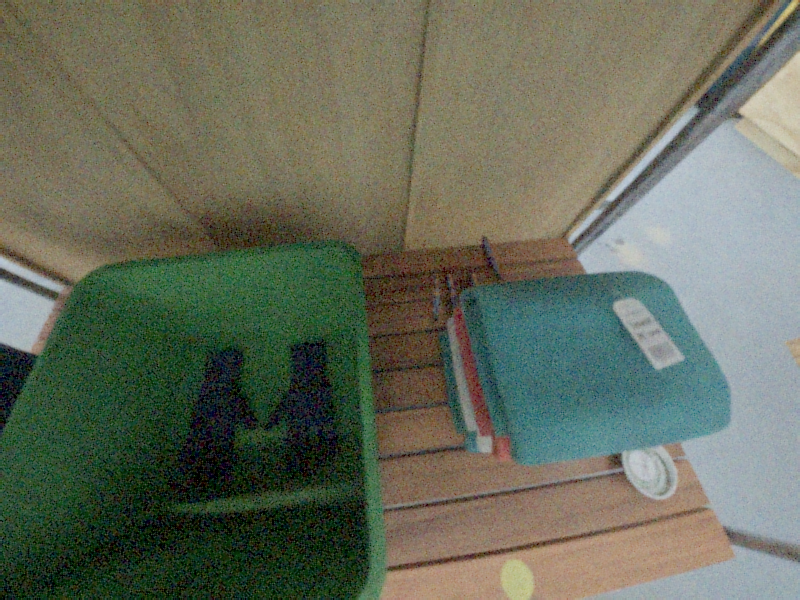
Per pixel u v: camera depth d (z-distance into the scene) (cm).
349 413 46.1
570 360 29.1
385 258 63.1
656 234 95.2
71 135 33.8
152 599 22.1
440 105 36.8
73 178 39.3
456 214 57.6
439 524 38.8
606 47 31.8
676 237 94.7
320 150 41.0
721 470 58.8
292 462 41.3
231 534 34.6
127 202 44.8
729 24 29.6
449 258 62.9
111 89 30.0
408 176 47.3
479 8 27.7
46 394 28.7
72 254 54.2
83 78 28.6
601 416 26.1
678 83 36.2
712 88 149.2
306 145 40.0
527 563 36.3
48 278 58.5
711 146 125.1
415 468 42.4
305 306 49.6
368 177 46.6
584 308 30.9
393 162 44.4
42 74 26.7
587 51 32.1
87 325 34.2
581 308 30.9
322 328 54.0
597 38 30.8
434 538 38.0
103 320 36.4
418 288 59.0
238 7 25.5
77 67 27.6
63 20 24.0
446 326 54.5
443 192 51.6
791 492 55.8
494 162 46.4
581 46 31.5
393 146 41.8
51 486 27.7
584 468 41.9
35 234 47.9
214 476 40.6
